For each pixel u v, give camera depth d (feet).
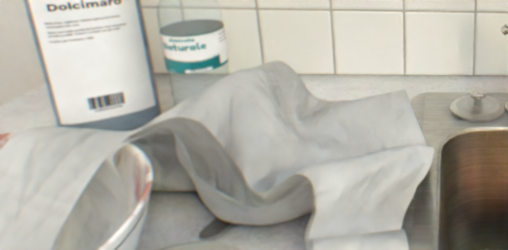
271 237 1.332
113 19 1.708
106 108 1.767
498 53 2.388
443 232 1.651
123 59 1.758
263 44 2.318
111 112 1.779
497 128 1.925
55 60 1.655
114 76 1.754
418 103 2.090
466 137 1.908
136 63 1.793
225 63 1.869
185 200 1.468
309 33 2.311
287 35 2.309
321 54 2.347
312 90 2.212
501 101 2.142
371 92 2.209
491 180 1.975
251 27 2.289
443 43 2.358
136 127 1.847
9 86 2.356
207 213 1.417
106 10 1.688
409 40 2.345
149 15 2.249
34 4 1.588
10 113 1.938
